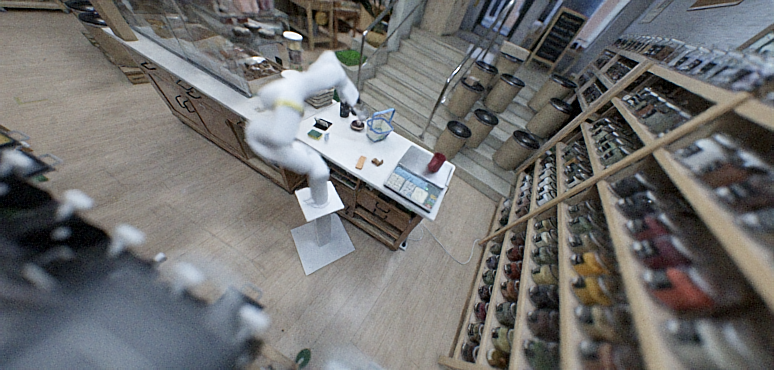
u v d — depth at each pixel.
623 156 1.195
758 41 1.070
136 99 2.054
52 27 2.424
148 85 2.226
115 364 0.185
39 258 0.456
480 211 2.344
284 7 4.385
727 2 1.621
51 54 2.141
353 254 1.621
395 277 1.592
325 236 1.458
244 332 0.446
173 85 1.484
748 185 0.593
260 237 1.517
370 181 1.124
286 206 1.735
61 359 0.179
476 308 1.401
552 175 1.825
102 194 1.421
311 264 1.479
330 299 1.379
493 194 2.487
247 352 0.433
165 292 0.227
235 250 1.417
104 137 1.699
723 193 0.631
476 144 2.505
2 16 2.316
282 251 1.494
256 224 1.570
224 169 1.806
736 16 1.455
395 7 2.833
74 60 2.173
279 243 1.525
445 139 2.354
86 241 0.557
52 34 2.345
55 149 1.532
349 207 1.548
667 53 1.400
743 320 0.610
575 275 0.933
